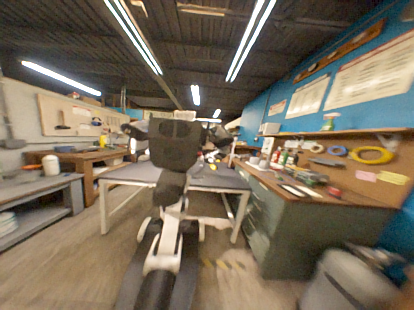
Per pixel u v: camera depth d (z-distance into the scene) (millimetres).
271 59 1666
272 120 1793
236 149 2317
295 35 1299
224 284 663
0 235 721
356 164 748
